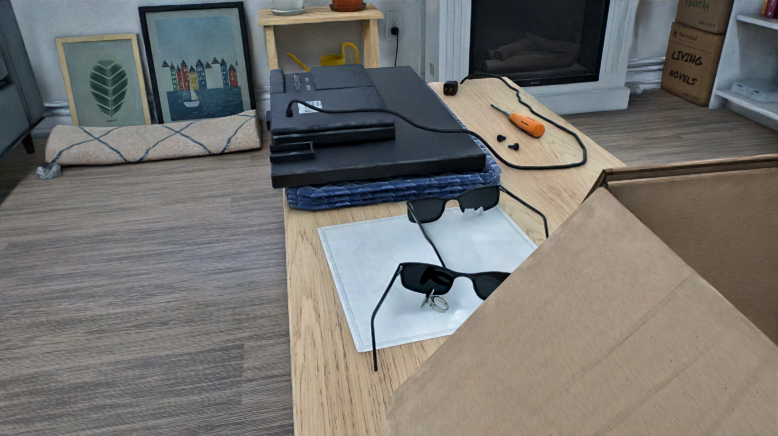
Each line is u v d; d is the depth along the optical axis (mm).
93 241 1658
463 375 260
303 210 844
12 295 1435
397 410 285
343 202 844
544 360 227
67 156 2101
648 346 195
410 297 652
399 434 273
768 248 291
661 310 198
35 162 2187
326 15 2171
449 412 254
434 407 264
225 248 1606
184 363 1207
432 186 861
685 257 286
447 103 1268
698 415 170
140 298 1411
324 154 877
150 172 2078
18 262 1568
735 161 270
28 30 2251
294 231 791
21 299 1419
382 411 508
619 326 208
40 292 1443
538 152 1014
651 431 178
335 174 835
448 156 858
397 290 664
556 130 1106
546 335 233
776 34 2422
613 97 2520
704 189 268
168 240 1652
